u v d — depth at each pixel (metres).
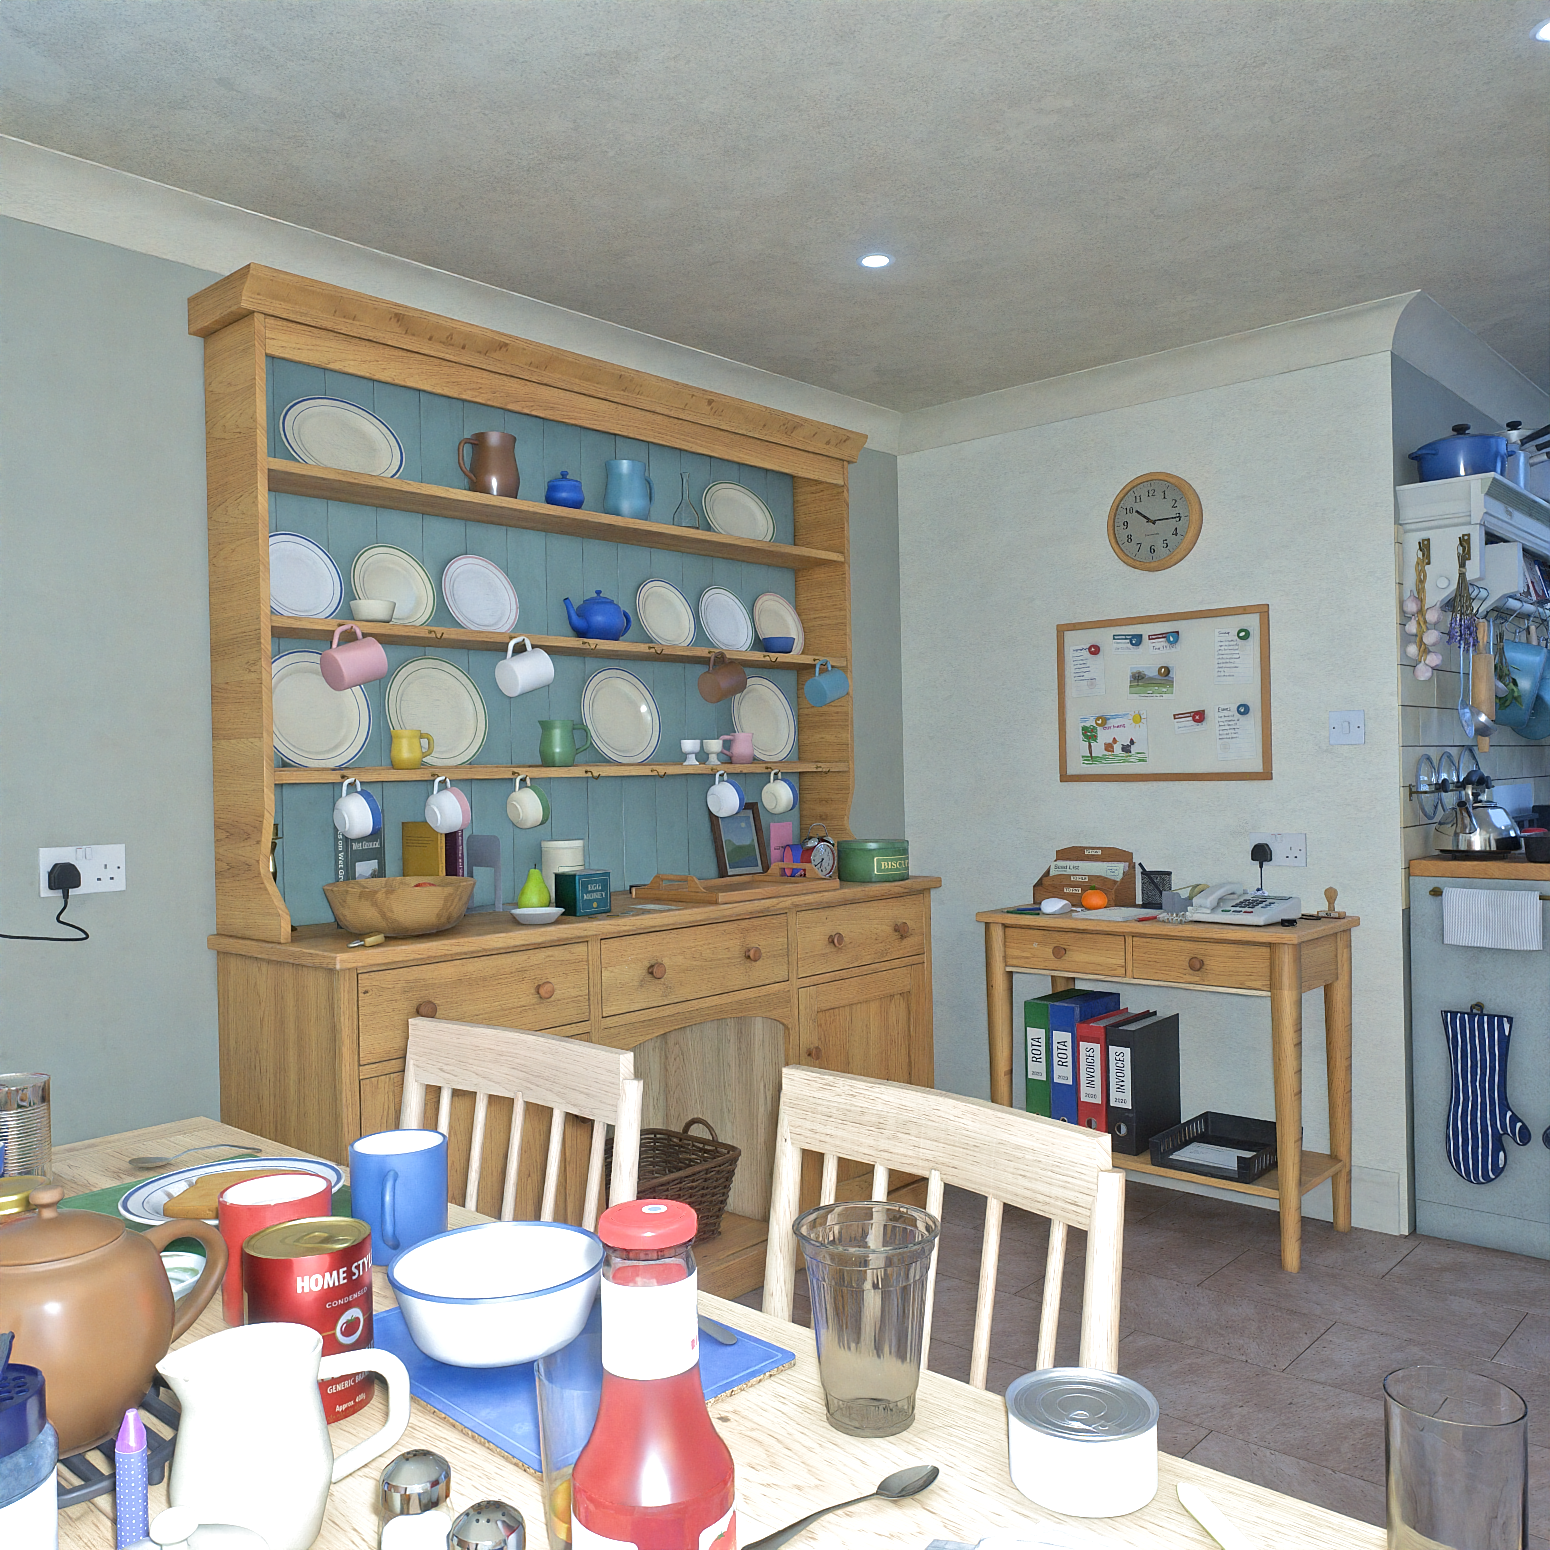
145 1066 2.478
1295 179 2.507
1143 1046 3.394
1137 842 3.719
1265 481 3.462
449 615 2.946
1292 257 2.897
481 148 2.316
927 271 2.936
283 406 2.661
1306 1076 3.415
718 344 3.410
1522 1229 3.109
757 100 2.170
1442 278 3.043
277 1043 2.407
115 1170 1.422
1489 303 3.218
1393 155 2.415
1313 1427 2.330
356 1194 1.134
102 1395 0.776
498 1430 0.828
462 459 2.851
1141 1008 3.719
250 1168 1.340
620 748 3.265
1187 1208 3.486
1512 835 3.202
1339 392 3.333
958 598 4.106
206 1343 0.736
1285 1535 0.709
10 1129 1.338
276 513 2.648
